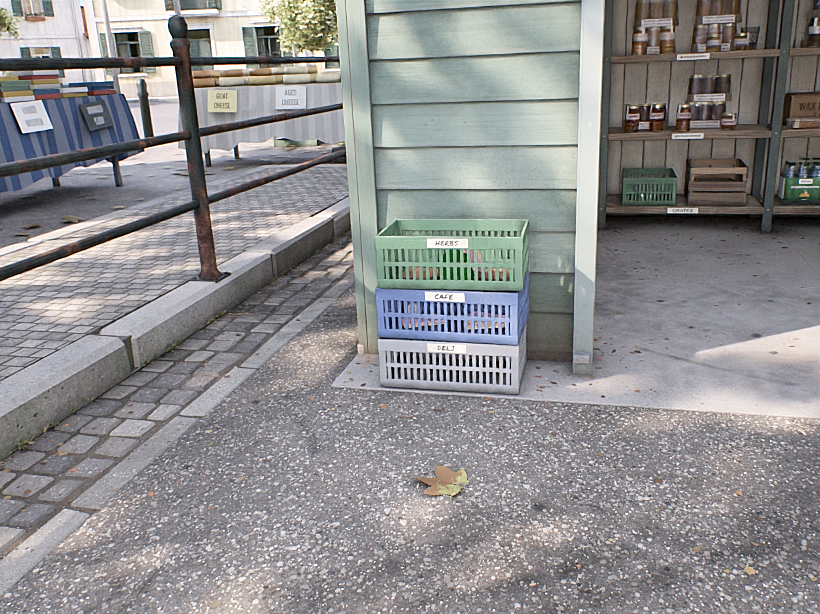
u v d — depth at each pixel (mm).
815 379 2118
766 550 1414
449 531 1513
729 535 1463
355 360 2401
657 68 4106
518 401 2075
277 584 1380
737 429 1869
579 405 2035
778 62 3604
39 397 2013
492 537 1488
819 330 2482
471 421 1971
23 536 1573
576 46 2030
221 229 3927
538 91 2091
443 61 2136
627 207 3978
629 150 4272
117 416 2109
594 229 2083
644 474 1687
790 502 1560
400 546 1473
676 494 1606
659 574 1362
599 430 1894
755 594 1301
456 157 2209
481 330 2161
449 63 2133
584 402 2042
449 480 1691
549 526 1515
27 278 3123
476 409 2038
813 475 1654
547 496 1619
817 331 2474
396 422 1984
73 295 2849
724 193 3862
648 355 2338
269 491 1686
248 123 3237
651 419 1940
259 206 4543
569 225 2184
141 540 1528
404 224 2259
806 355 2286
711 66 4039
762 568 1366
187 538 1528
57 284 3012
